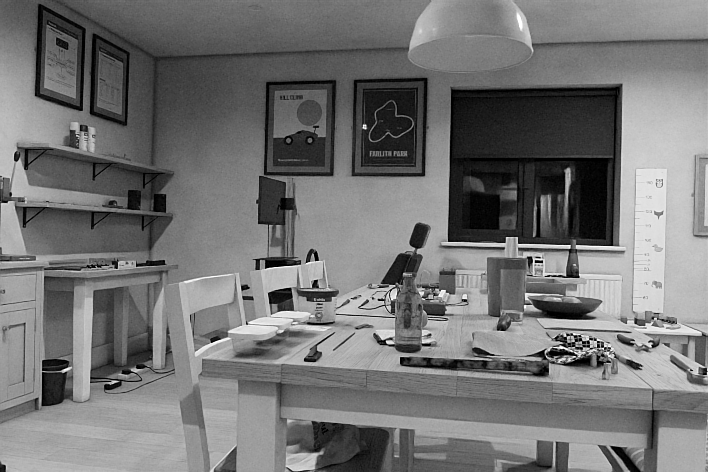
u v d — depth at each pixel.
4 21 3.262
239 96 4.709
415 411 1.059
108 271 3.426
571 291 3.849
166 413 3.160
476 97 4.481
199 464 1.266
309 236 4.588
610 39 4.124
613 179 4.338
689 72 4.066
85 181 4.011
